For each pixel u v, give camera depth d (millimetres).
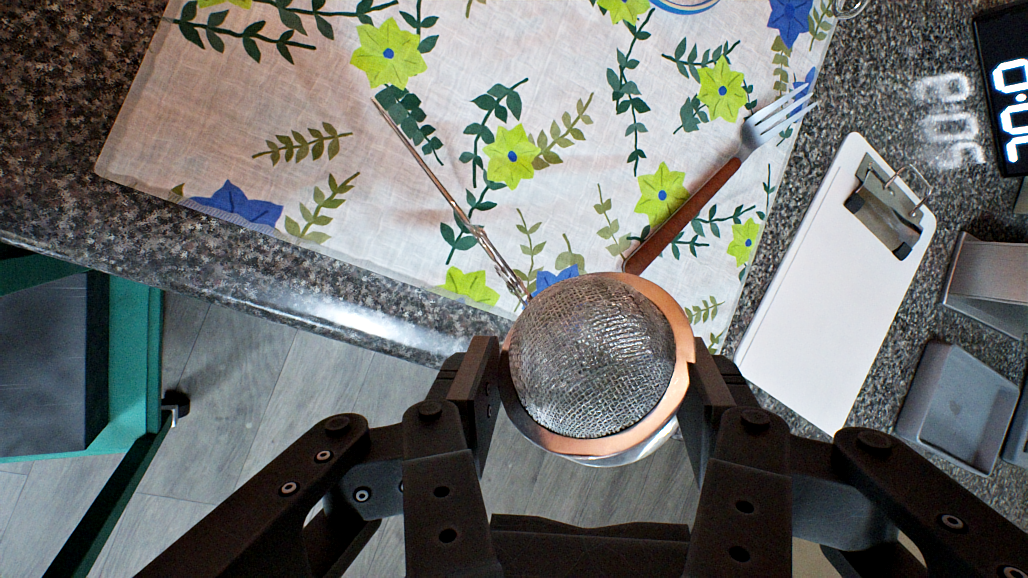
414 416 111
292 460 99
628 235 371
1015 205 542
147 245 264
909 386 507
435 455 91
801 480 95
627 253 371
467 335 332
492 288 336
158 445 901
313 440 105
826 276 444
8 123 241
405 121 306
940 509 79
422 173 312
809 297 439
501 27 322
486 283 334
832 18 424
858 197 441
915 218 481
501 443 1372
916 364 508
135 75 257
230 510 88
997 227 538
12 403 726
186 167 268
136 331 859
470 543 72
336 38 288
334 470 99
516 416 140
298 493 91
